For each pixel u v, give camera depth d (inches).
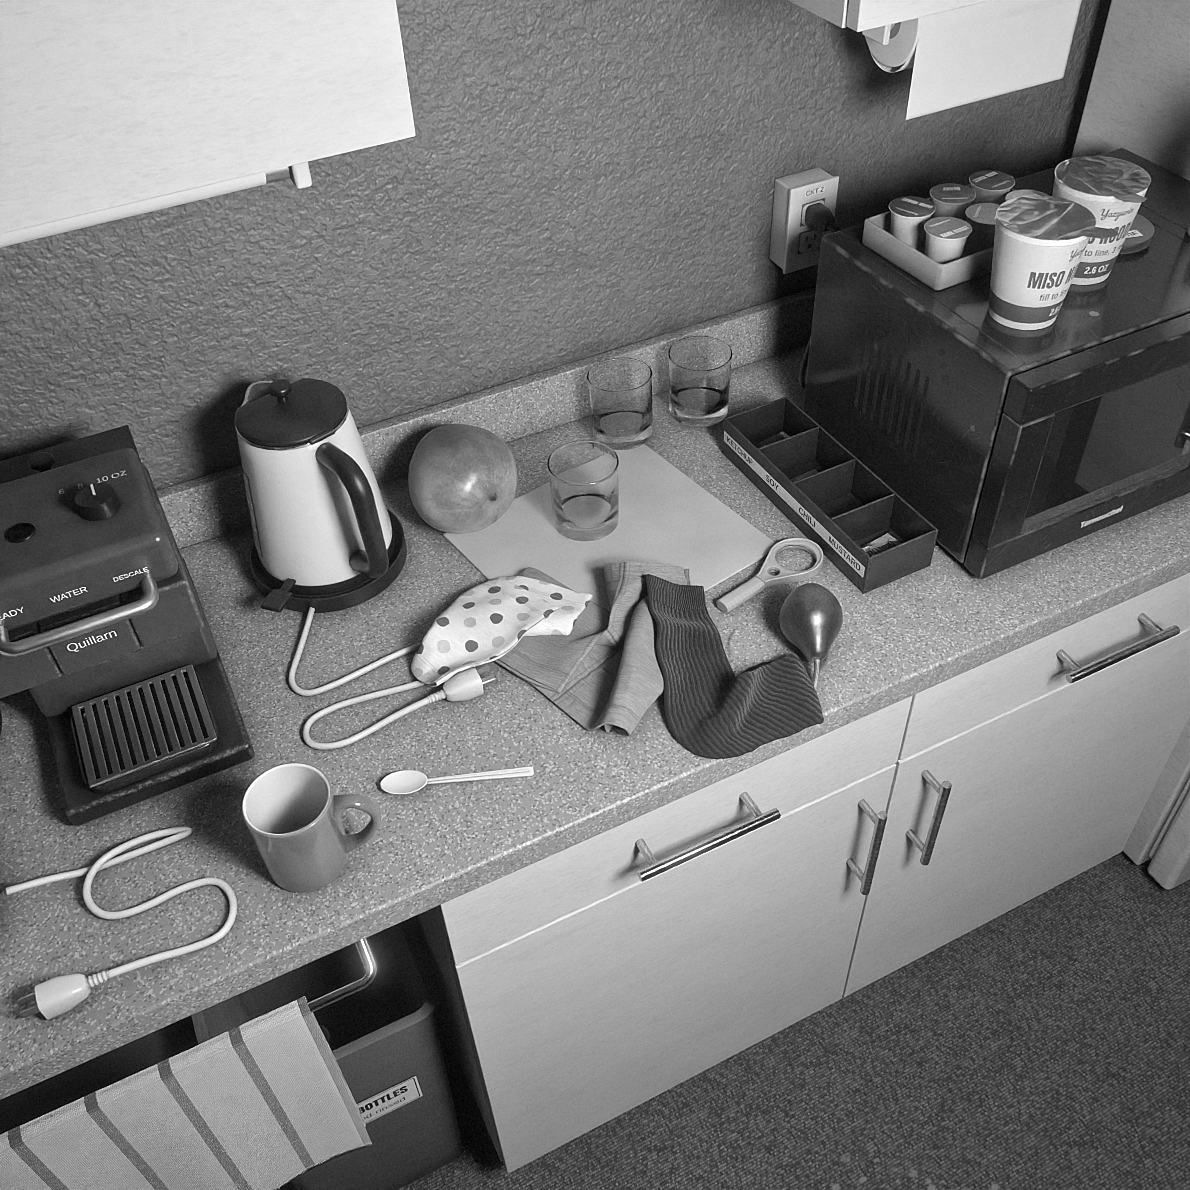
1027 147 64.97
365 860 42.78
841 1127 69.66
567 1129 64.55
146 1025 39.45
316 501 48.82
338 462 46.59
